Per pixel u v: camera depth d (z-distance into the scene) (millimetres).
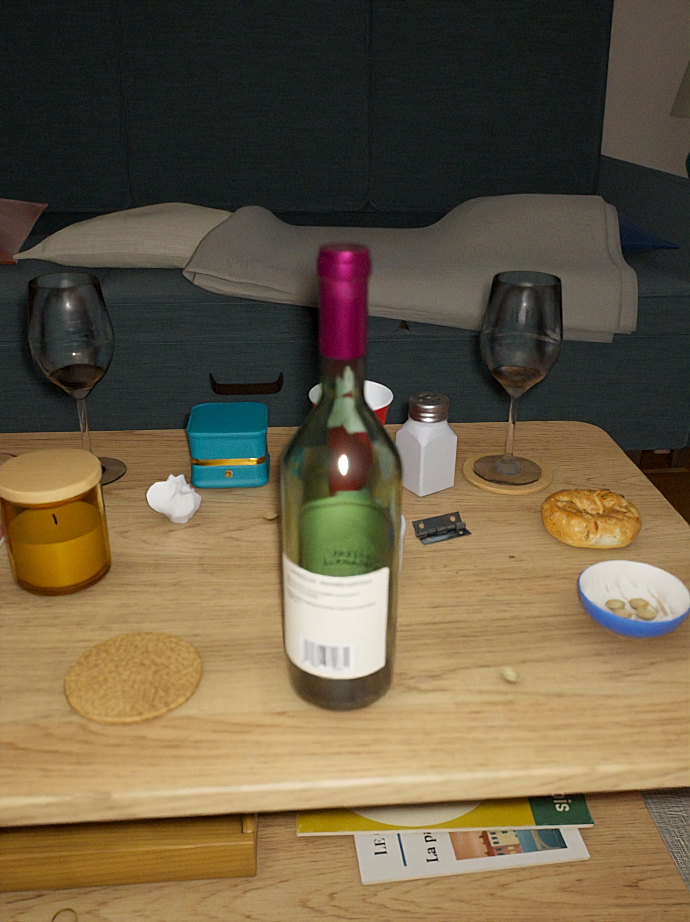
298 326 1583
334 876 735
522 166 2184
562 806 793
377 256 1722
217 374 1608
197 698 565
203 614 650
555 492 842
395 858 746
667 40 2256
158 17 2008
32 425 1622
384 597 523
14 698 563
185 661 592
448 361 1635
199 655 599
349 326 460
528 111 2136
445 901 714
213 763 512
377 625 528
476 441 955
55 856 702
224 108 2070
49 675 584
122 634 619
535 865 747
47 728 538
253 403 885
